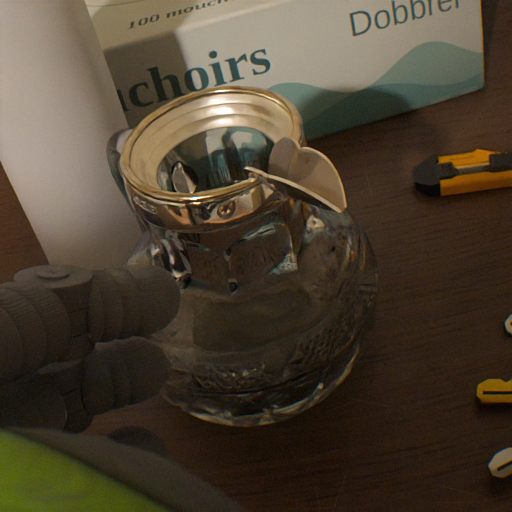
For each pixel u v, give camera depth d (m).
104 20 0.305
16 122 0.228
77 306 0.117
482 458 0.153
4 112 0.228
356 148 0.287
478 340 0.187
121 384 0.128
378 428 0.178
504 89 0.280
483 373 0.176
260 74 0.285
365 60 0.280
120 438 0.130
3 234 0.321
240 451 0.190
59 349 0.113
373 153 0.281
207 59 0.282
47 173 0.238
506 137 0.255
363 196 0.262
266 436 0.191
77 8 0.222
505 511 0.135
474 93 0.286
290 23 0.273
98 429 0.215
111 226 0.252
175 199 0.160
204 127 0.193
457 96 0.289
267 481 0.178
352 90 0.288
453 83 0.284
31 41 0.214
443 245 0.225
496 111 0.271
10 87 0.221
